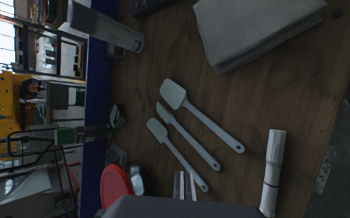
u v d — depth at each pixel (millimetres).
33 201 2436
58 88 3001
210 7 256
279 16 188
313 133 199
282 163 223
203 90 316
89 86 563
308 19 182
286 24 183
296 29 191
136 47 449
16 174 2795
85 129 524
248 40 213
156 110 425
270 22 195
